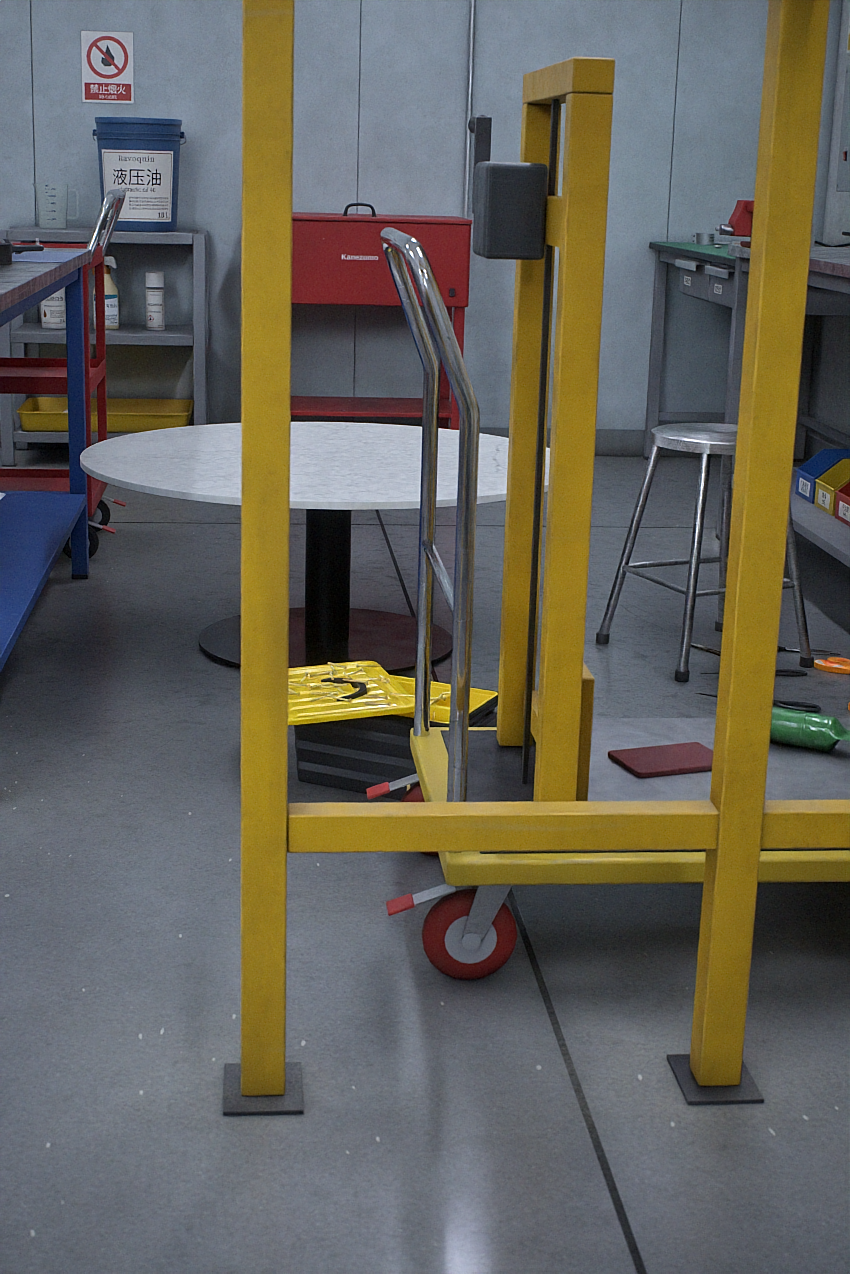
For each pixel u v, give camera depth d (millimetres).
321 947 2376
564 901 2549
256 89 1692
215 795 2937
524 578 2550
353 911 2494
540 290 2443
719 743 1942
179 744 3190
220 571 4556
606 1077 2054
